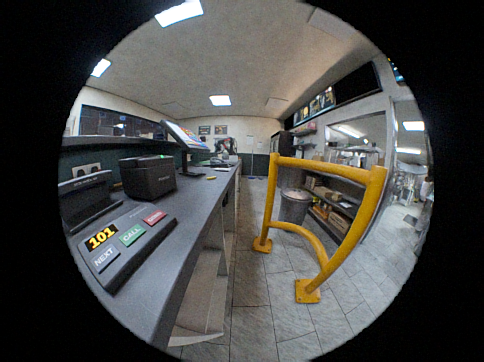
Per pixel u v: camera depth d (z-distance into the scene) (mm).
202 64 1103
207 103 2793
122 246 65
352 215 805
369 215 246
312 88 1555
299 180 2124
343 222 980
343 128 2695
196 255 135
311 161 699
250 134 4252
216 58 1009
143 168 206
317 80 1244
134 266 62
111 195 208
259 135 4268
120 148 306
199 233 160
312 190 1702
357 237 282
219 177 591
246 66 1252
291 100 2340
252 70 1360
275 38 578
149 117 2307
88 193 91
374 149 822
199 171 766
